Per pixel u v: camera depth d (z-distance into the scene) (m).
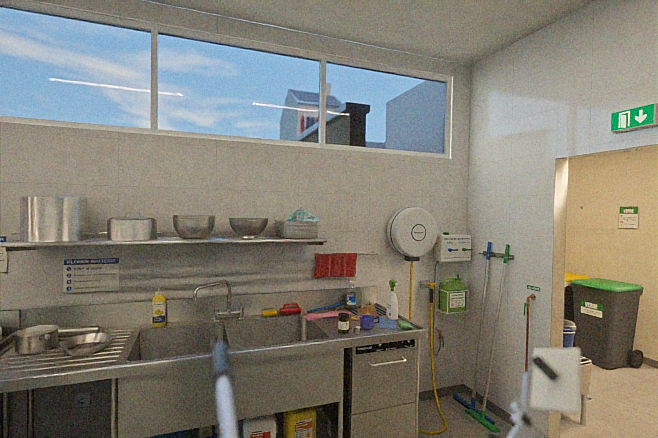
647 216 3.982
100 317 2.237
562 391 0.718
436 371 3.190
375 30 2.644
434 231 2.901
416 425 2.332
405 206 3.035
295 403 1.998
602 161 4.428
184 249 2.429
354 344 2.098
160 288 2.383
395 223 2.815
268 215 2.626
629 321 3.854
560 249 2.496
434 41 2.799
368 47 2.877
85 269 2.218
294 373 1.992
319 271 2.701
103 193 2.254
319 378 2.045
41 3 2.135
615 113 2.075
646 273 3.987
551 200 2.498
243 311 2.482
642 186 4.029
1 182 2.073
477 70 3.166
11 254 2.098
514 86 2.796
